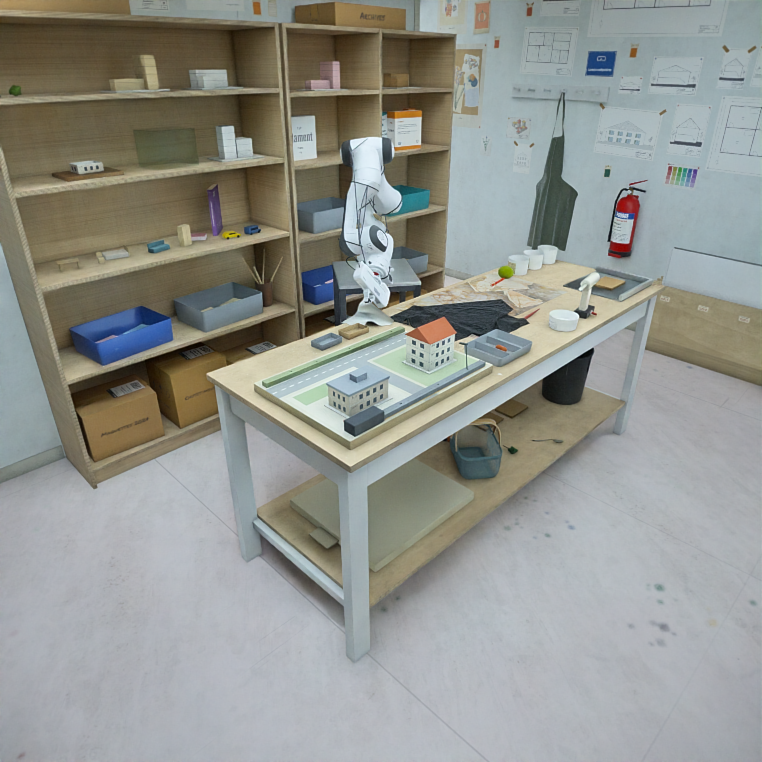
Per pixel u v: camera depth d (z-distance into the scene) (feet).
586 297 7.529
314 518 6.932
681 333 12.249
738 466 9.135
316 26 8.589
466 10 14.092
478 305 7.977
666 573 7.185
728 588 6.966
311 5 9.071
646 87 11.862
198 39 8.522
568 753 5.266
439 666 6.060
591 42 12.318
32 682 5.834
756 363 11.385
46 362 7.985
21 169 7.496
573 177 13.638
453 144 15.705
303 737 5.393
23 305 7.849
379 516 6.964
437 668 6.039
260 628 6.463
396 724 5.510
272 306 10.183
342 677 5.943
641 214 12.815
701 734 5.404
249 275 10.576
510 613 6.660
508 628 6.479
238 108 9.338
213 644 6.273
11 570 7.156
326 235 10.095
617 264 13.595
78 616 6.567
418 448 5.613
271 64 8.449
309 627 6.481
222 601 6.787
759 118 10.648
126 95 7.081
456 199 16.254
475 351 6.486
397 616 6.620
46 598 6.784
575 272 9.319
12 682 5.828
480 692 5.802
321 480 7.753
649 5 11.297
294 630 6.444
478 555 7.460
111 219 8.528
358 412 5.303
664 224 12.539
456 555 7.459
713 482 8.779
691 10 10.829
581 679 5.924
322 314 11.874
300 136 9.589
